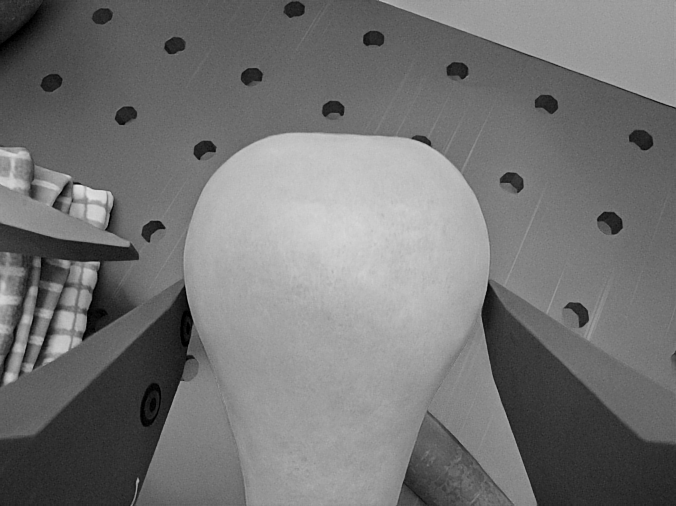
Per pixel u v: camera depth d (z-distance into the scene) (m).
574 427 0.088
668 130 0.286
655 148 0.283
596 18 0.264
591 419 0.083
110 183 0.289
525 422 0.105
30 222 0.122
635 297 0.259
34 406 0.078
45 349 0.239
